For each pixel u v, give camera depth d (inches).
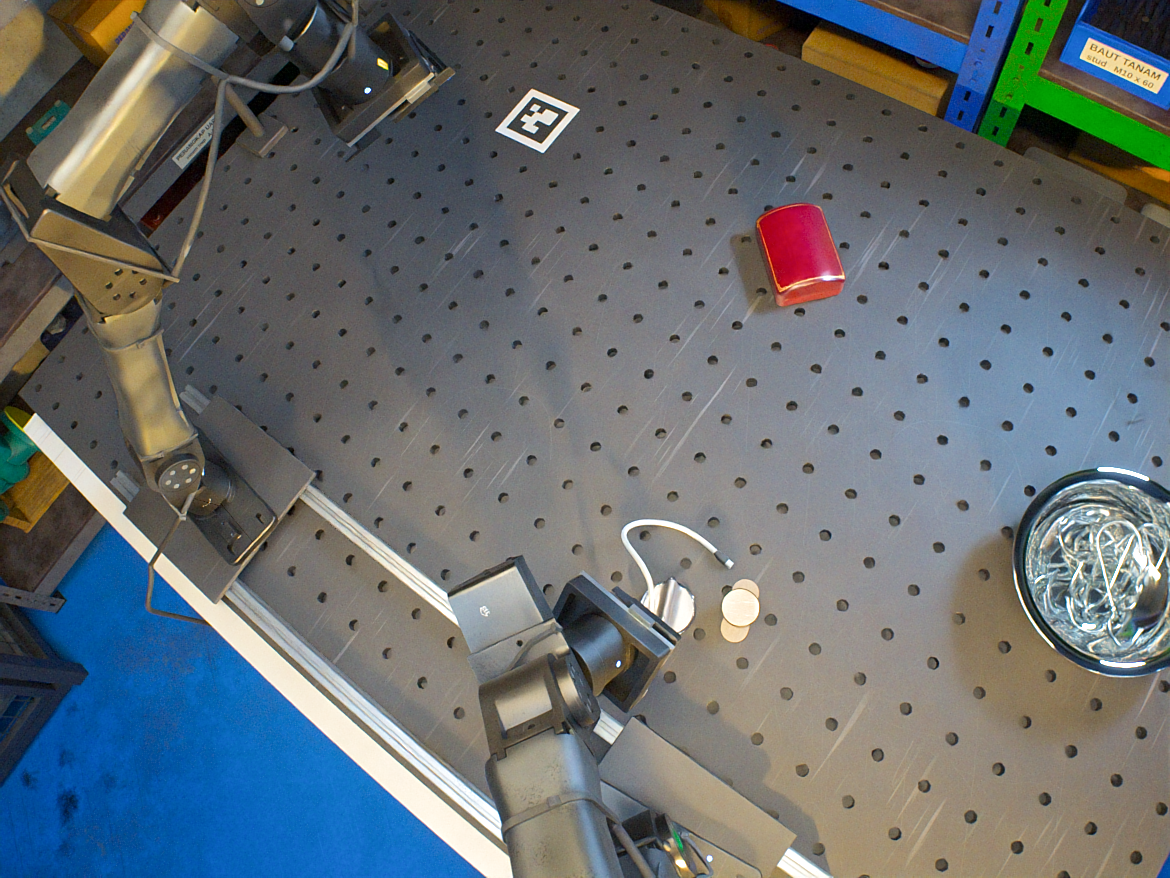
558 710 18.03
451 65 43.70
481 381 36.23
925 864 26.57
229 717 67.39
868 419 32.72
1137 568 28.70
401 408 36.41
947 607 29.60
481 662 20.97
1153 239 33.72
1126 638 27.65
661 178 38.61
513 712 18.62
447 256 39.27
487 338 36.97
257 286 40.34
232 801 64.70
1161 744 26.48
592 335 36.15
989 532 30.31
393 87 25.47
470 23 44.72
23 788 67.87
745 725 29.33
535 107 41.53
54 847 65.43
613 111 40.60
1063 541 28.23
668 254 37.02
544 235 38.50
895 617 29.80
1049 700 27.78
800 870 26.65
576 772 16.94
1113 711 27.21
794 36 58.06
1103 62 33.68
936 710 28.37
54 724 69.68
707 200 37.74
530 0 44.63
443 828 29.79
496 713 18.58
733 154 38.46
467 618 21.63
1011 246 34.41
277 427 37.15
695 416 34.00
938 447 31.82
